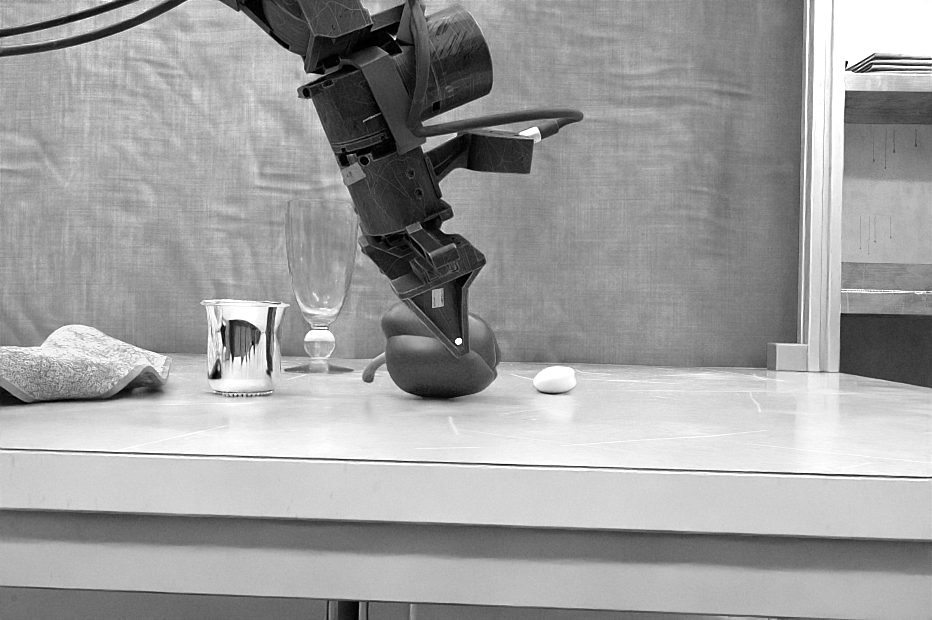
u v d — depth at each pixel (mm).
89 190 1057
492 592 329
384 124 475
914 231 1947
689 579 325
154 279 1069
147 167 1066
